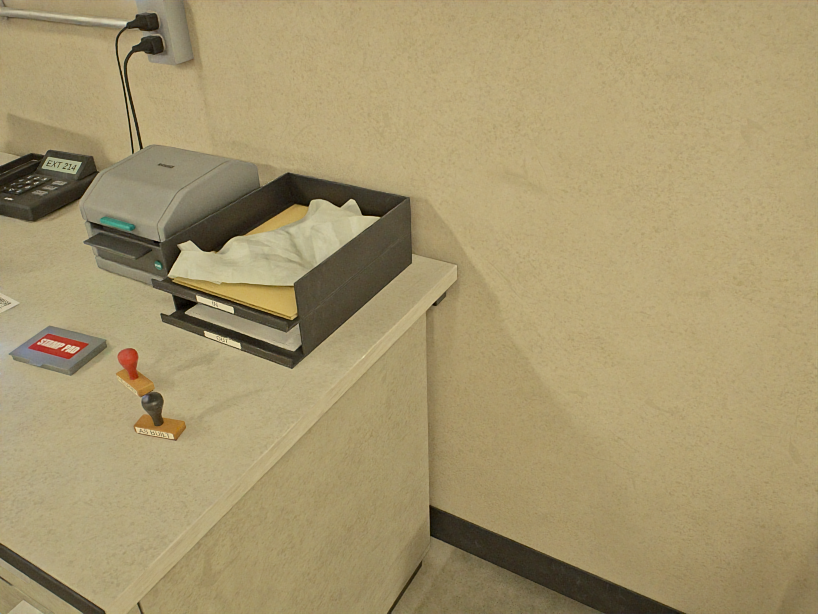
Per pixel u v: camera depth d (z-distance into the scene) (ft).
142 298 3.824
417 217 4.008
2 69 5.346
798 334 3.217
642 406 3.846
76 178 4.940
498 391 4.338
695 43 2.858
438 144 3.705
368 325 3.526
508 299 3.960
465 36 3.342
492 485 4.785
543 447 4.372
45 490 2.673
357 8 3.562
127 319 3.653
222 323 3.555
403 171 3.904
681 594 4.377
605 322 3.709
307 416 3.007
